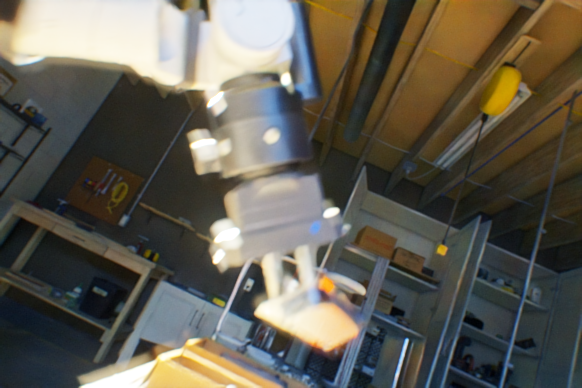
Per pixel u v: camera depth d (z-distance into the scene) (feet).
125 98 15.295
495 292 12.395
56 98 12.895
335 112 10.950
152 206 14.045
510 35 6.637
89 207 13.821
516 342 12.057
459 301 10.435
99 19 1.031
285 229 1.165
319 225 1.194
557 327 11.082
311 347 12.830
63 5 1.003
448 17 7.685
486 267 13.971
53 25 1.012
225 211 14.141
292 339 5.804
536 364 11.367
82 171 14.294
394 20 7.260
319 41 9.944
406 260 12.181
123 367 11.008
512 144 9.727
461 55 8.403
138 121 15.027
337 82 7.028
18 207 11.774
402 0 6.790
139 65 1.169
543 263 14.215
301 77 1.243
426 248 14.061
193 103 14.816
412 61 7.861
